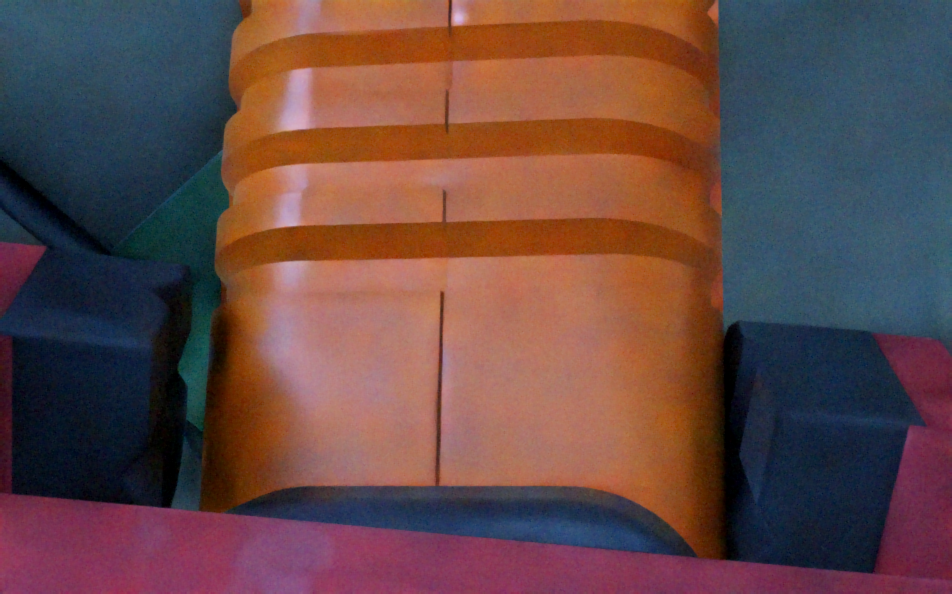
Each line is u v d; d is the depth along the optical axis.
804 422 0.096
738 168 0.292
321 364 0.105
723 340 0.109
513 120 0.107
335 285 0.108
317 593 0.056
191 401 0.270
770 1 0.273
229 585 0.056
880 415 0.097
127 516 0.061
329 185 0.110
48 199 0.310
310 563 0.058
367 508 0.095
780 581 0.062
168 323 0.100
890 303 0.305
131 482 0.098
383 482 0.103
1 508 0.060
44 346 0.093
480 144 0.108
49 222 0.289
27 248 0.105
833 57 0.277
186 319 0.109
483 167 0.108
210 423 0.109
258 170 0.112
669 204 0.105
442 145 0.108
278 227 0.108
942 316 0.306
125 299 0.100
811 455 0.097
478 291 0.104
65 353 0.094
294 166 0.111
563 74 0.109
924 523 0.096
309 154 0.110
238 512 0.097
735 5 0.274
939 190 0.290
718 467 0.105
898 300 0.305
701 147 0.109
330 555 0.059
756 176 0.292
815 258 0.301
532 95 0.107
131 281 0.102
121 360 0.094
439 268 0.107
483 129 0.107
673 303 0.104
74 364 0.094
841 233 0.297
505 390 0.103
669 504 0.101
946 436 0.095
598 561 0.062
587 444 0.101
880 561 0.099
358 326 0.105
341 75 0.112
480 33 0.109
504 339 0.103
